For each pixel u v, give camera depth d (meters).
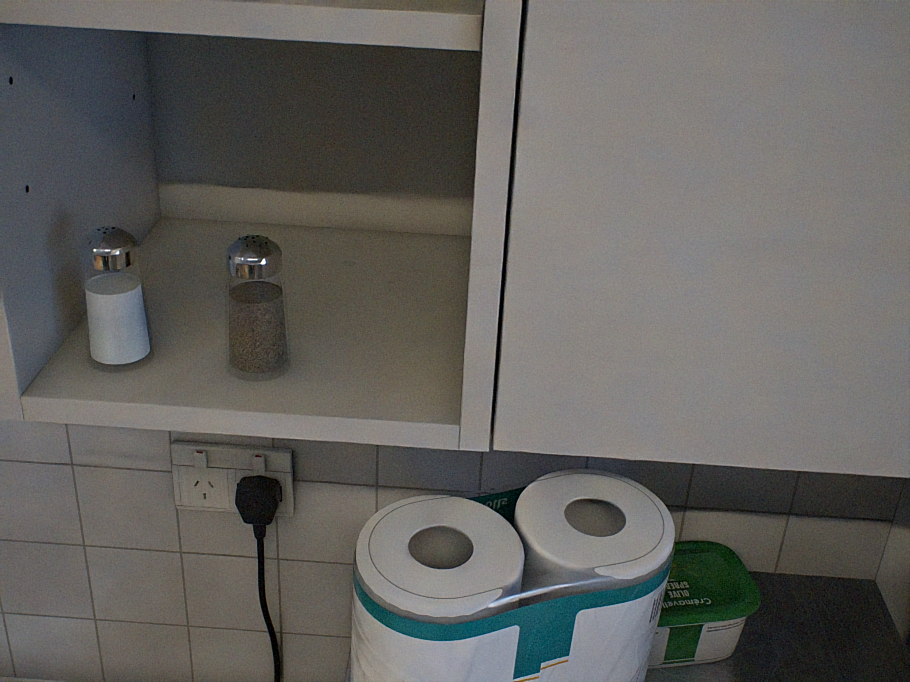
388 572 0.659
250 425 0.638
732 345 0.597
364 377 0.675
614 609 0.687
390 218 0.883
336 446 1.022
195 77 0.835
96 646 1.161
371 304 0.766
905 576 1.072
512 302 0.591
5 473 1.057
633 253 0.574
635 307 0.589
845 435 0.621
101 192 0.750
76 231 0.709
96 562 1.105
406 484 1.039
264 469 1.021
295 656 1.154
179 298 0.760
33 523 1.085
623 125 0.541
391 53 0.819
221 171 0.871
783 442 0.626
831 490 1.018
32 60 0.624
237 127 0.852
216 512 1.067
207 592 1.117
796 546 1.051
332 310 0.755
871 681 0.871
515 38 0.524
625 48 0.523
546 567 0.687
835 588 0.970
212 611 1.129
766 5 0.510
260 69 0.830
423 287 0.795
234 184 0.875
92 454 1.041
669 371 0.607
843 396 0.609
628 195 0.559
